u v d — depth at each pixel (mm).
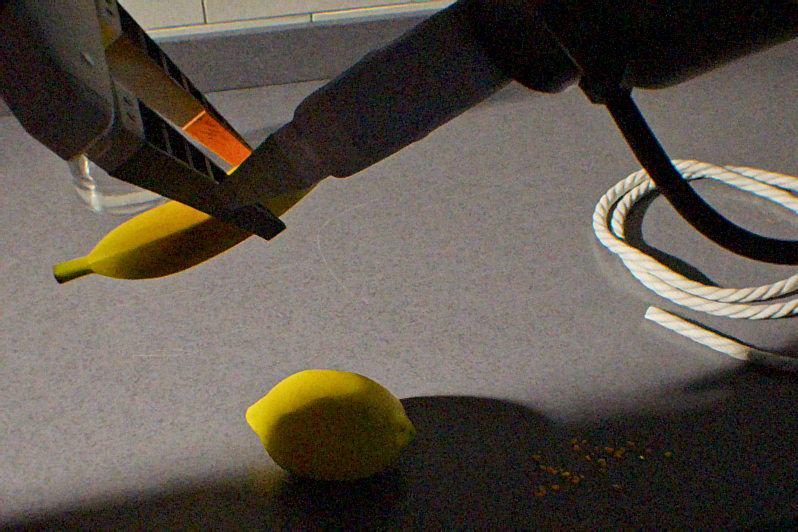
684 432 639
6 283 731
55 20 355
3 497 593
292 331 700
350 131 278
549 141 879
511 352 688
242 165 357
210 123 467
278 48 910
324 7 900
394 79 275
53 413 641
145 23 868
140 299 721
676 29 231
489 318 713
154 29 876
